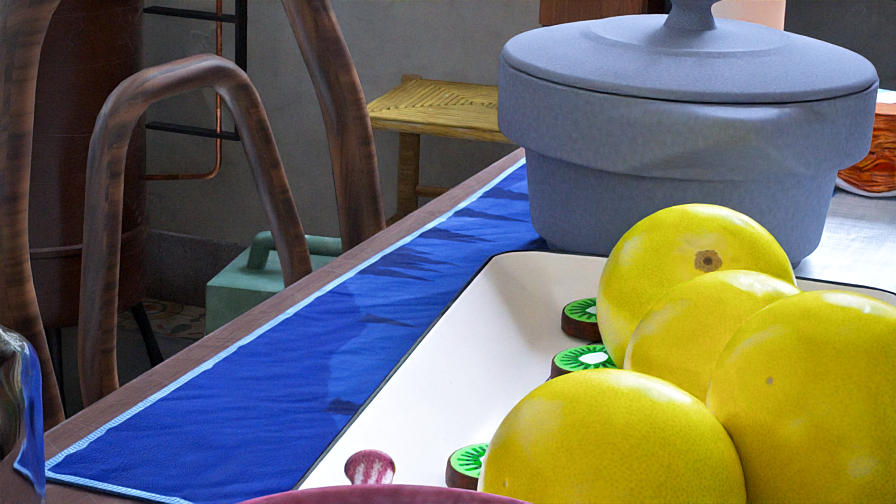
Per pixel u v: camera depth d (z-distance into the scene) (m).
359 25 2.799
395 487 0.313
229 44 2.894
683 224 0.590
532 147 0.756
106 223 0.916
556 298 0.703
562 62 0.748
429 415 0.570
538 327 0.676
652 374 0.526
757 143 0.699
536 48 0.772
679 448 0.435
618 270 0.594
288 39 2.852
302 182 2.908
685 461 0.434
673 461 0.432
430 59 2.768
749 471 0.462
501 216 0.854
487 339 0.641
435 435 0.563
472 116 2.440
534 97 0.750
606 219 0.754
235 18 2.419
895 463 0.450
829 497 0.453
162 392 0.628
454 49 2.749
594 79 0.729
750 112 0.705
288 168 2.911
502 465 0.447
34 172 2.392
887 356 0.453
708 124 0.698
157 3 2.925
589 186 0.753
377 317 0.712
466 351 0.622
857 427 0.447
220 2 2.433
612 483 0.427
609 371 0.455
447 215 0.852
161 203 3.020
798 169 0.725
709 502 0.435
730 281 0.532
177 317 2.979
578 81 0.731
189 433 0.595
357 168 1.135
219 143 2.489
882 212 0.885
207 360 0.663
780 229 0.755
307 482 0.499
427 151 2.810
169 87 0.962
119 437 0.590
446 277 0.763
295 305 0.721
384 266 0.774
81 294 0.918
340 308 0.720
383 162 2.844
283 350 0.672
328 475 0.508
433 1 2.742
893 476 0.451
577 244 0.768
